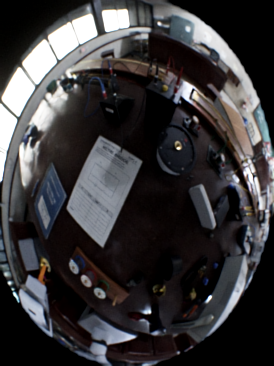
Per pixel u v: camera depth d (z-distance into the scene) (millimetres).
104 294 207
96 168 340
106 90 420
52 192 336
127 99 309
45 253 724
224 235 237
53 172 352
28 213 1351
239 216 176
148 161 329
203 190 221
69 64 929
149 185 315
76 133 386
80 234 308
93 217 312
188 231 274
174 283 241
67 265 288
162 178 314
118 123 367
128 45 1600
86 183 335
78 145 371
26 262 368
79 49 820
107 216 309
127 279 266
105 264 282
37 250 606
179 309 197
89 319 256
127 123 363
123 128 361
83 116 400
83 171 344
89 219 312
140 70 394
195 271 225
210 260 230
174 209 293
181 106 360
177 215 289
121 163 334
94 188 329
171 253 268
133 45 1704
